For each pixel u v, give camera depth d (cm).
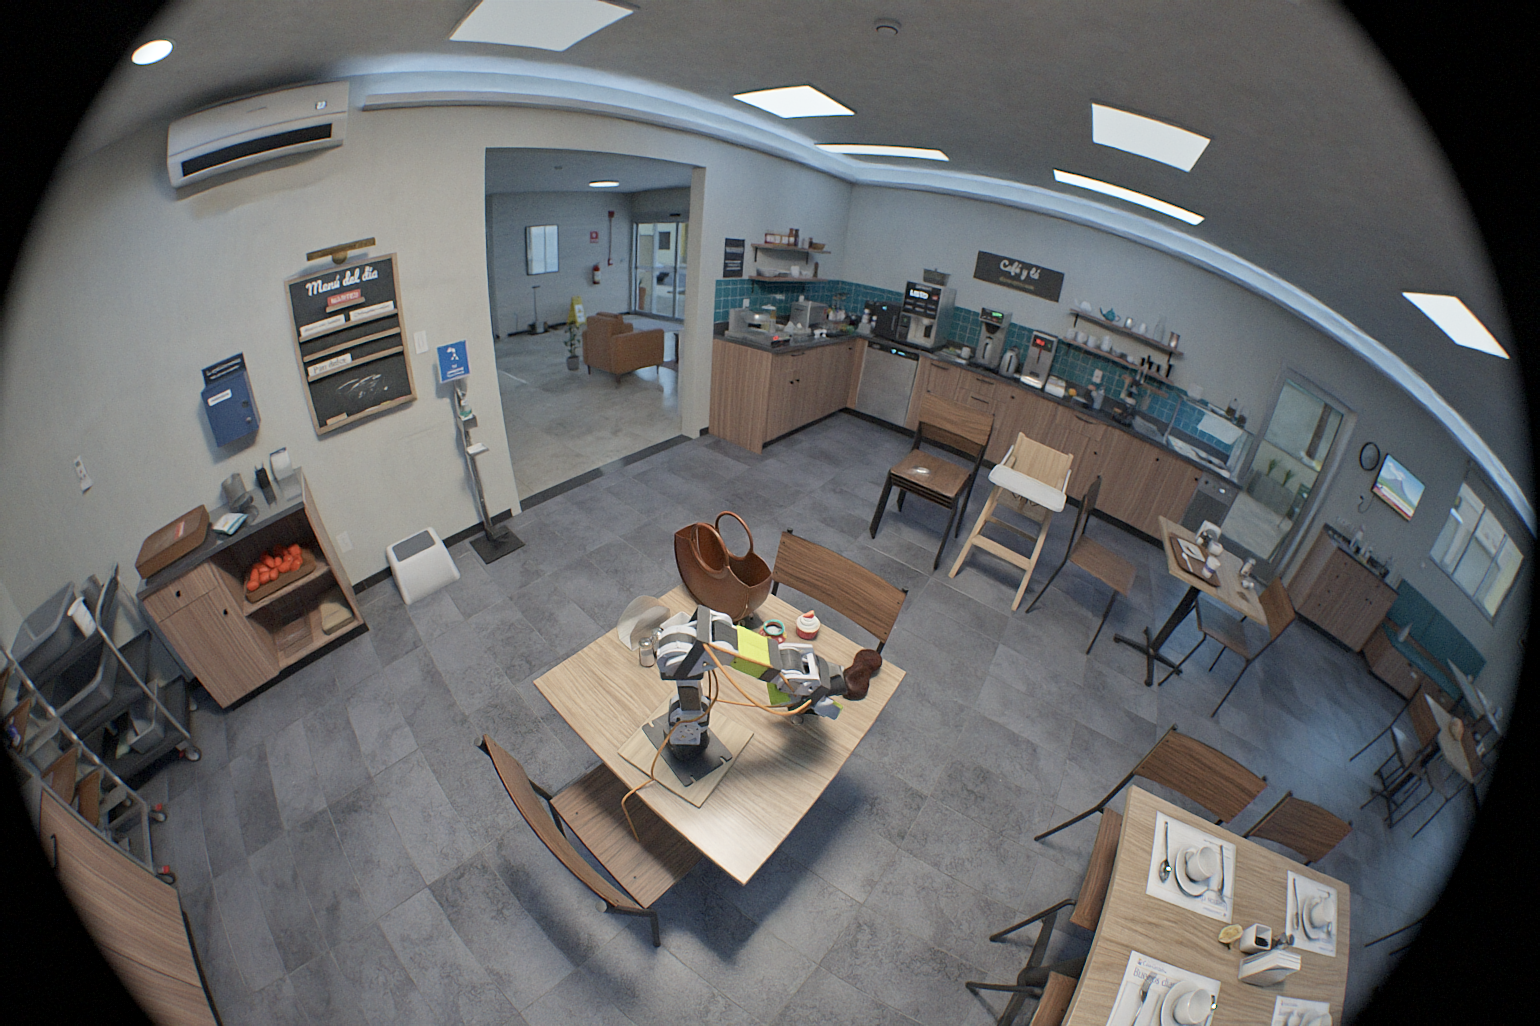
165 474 93.1
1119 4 44.7
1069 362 365.0
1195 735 162.5
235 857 70.3
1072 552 225.4
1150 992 36.6
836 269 468.7
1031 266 348.0
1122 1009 36.0
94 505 56.8
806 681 81.6
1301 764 123.5
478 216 182.9
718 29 124.4
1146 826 71.7
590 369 552.0
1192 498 282.3
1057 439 352.9
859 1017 84.7
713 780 87.7
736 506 318.9
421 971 74.4
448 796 131.9
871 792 156.4
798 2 98.2
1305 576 232.0
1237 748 148.5
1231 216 141.9
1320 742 129.6
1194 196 149.9
